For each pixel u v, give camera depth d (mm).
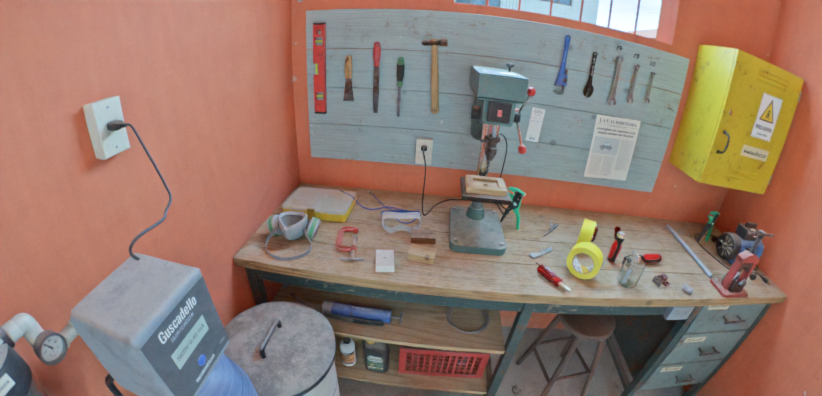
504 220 1374
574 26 1120
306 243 1161
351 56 1266
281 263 1049
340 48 1291
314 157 1549
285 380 765
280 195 1409
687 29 1016
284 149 1397
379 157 1485
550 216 1423
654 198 1411
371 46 1254
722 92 925
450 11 1170
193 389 394
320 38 1257
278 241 1159
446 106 1338
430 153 1405
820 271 701
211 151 890
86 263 480
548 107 1277
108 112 476
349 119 1416
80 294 461
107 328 298
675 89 1132
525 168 1420
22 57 294
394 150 1460
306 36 1257
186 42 694
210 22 766
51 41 340
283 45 1228
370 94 1352
